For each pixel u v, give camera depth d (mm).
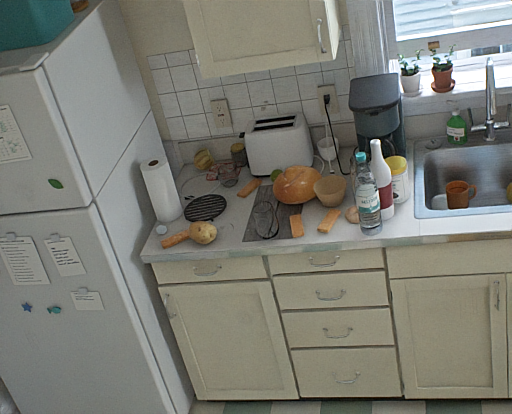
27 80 2152
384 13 2648
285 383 2922
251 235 2555
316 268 2550
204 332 2858
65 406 3036
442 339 2632
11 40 2336
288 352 2834
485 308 2512
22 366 2939
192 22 2422
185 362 2970
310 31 2367
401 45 2704
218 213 2697
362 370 2793
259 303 2711
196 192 2901
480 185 2761
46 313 2727
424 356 2698
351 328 2674
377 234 2391
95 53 2511
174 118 3022
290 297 2652
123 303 2613
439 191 2810
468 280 2448
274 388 2964
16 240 2533
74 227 2450
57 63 2256
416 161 2694
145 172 2656
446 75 2631
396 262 2466
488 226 2288
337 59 2731
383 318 2620
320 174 2684
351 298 2597
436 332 2619
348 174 2736
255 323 2774
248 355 2883
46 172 2338
